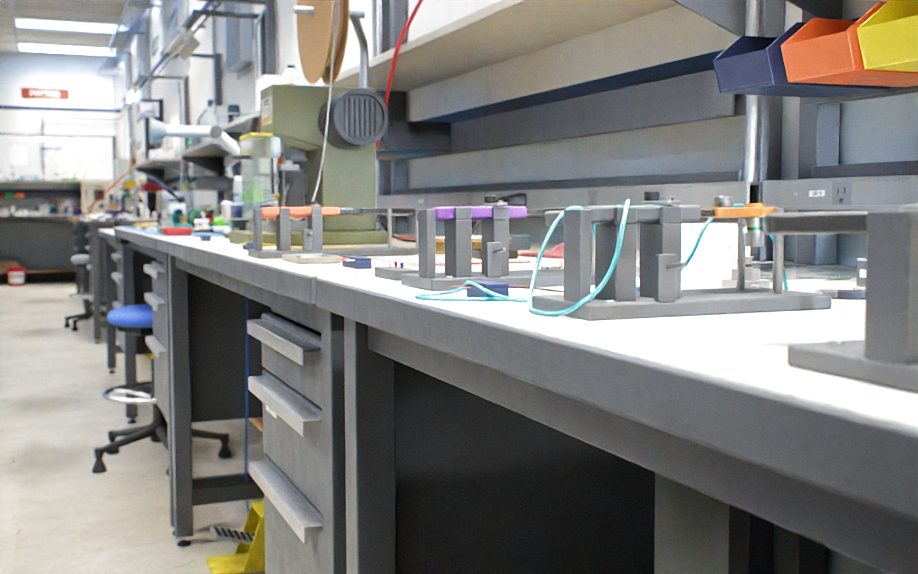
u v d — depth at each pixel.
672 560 1.895
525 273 1.108
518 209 1.082
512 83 2.463
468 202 2.501
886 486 0.407
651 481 1.562
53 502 3.445
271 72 4.818
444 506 1.434
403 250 1.781
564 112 2.071
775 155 1.560
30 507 3.391
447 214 1.044
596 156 2.103
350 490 1.238
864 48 1.075
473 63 2.533
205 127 4.047
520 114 2.259
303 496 1.493
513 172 2.473
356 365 1.203
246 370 3.094
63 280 13.915
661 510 1.923
